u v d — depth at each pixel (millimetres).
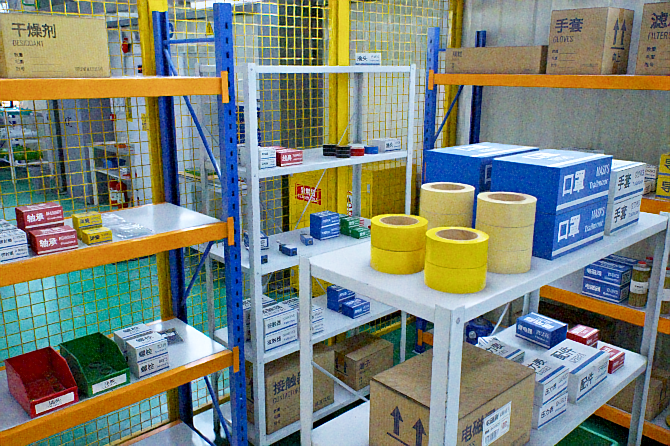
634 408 1814
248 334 2790
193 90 2063
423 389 1233
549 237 1265
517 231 1167
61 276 5242
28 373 2140
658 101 3065
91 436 2989
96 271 5370
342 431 1392
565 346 1642
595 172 1338
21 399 1994
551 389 1397
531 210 1171
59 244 1892
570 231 1308
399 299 1079
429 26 3649
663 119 3062
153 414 3175
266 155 2484
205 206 2722
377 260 1198
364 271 1202
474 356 1375
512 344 1830
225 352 2387
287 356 2912
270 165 2507
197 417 3148
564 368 1441
